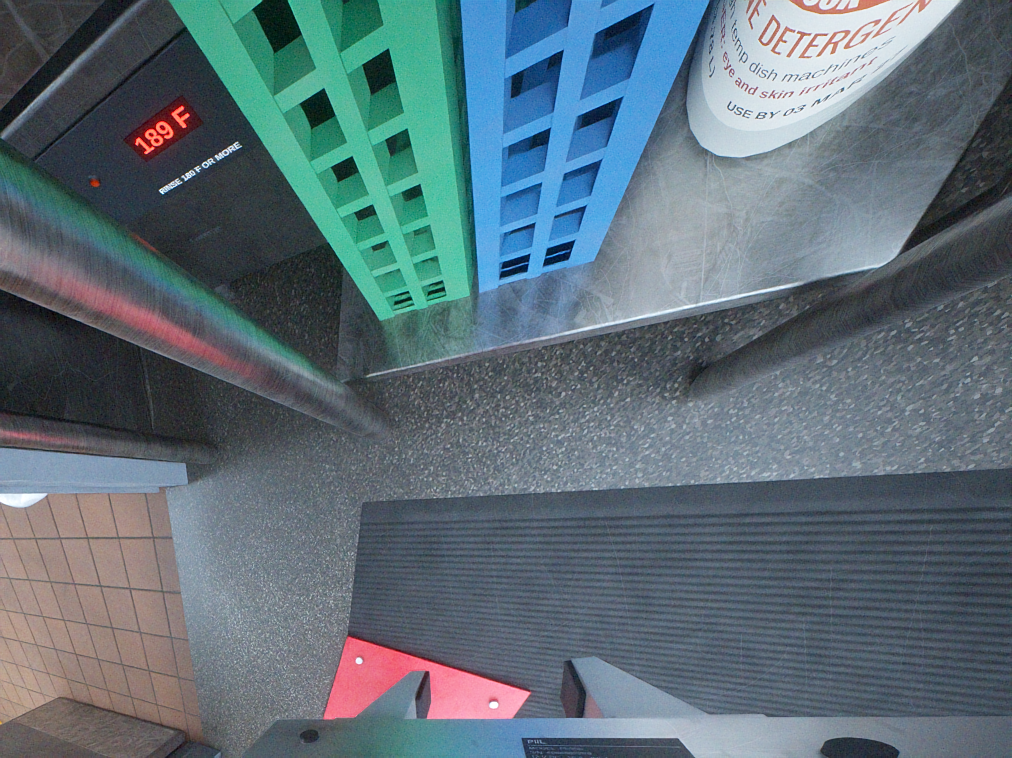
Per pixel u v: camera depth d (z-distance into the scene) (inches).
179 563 41.57
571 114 8.13
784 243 11.62
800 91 9.26
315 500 30.83
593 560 23.89
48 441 20.49
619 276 13.40
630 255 13.07
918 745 2.09
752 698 23.41
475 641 29.90
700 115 10.84
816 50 8.44
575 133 9.13
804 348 11.86
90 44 10.50
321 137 8.68
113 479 28.85
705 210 11.99
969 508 16.70
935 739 2.09
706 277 12.56
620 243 13.05
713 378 16.45
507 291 14.85
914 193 10.37
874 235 10.91
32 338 22.03
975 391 15.43
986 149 13.25
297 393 13.85
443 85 7.41
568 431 21.74
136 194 15.31
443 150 8.81
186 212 16.51
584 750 2.80
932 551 17.70
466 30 6.54
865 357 16.23
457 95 8.91
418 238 12.50
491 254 12.81
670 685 25.12
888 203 10.60
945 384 15.66
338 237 11.54
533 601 26.62
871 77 9.26
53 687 73.88
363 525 29.85
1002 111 12.87
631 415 20.28
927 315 15.15
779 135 10.42
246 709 48.19
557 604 26.03
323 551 32.65
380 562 30.53
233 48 6.61
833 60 8.58
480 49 6.84
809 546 19.38
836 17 7.86
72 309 6.87
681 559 21.93
